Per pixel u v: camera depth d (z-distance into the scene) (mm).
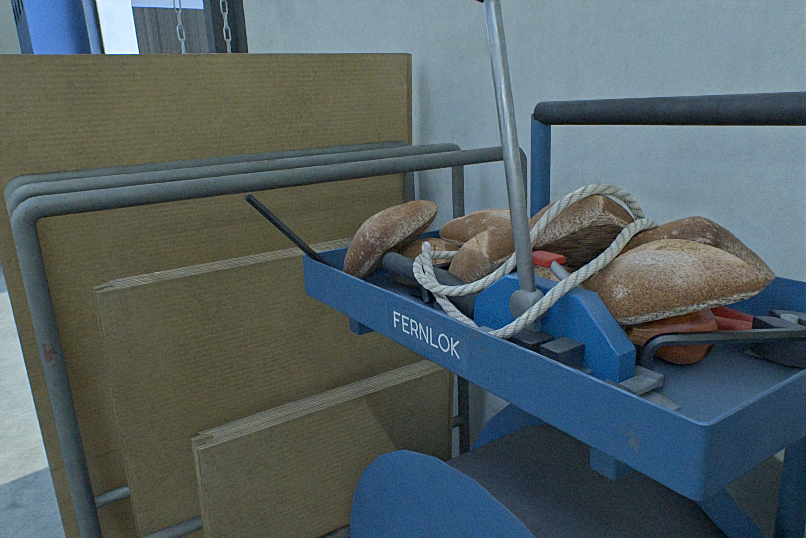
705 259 400
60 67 855
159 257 1000
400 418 911
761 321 453
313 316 961
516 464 642
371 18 1301
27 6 3909
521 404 407
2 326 3144
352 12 1360
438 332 474
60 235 912
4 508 1661
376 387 882
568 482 605
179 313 842
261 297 903
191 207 1006
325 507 878
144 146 941
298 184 744
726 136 720
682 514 581
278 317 927
